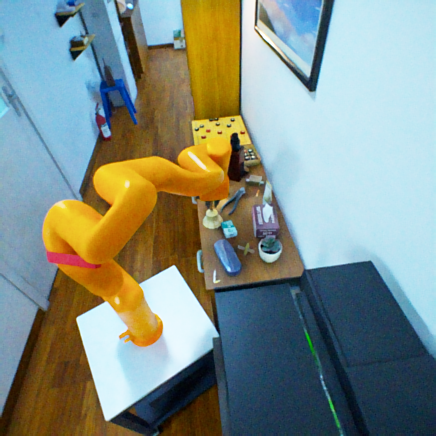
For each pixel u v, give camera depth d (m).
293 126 0.918
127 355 0.923
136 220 0.536
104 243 0.502
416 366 0.387
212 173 0.696
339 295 0.474
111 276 0.656
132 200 0.512
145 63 4.845
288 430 0.384
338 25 0.582
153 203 0.556
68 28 2.711
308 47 0.715
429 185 0.403
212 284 0.923
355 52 0.536
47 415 1.372
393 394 0.366
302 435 0.379
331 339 0.427
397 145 0.457
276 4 0.905
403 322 0.436
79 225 0.509
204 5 1.387
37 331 1.656
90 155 2.852
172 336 0.958
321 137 0.726
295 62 0.813
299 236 1.000
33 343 1.604
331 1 0.583
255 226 1.013
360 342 0.420
